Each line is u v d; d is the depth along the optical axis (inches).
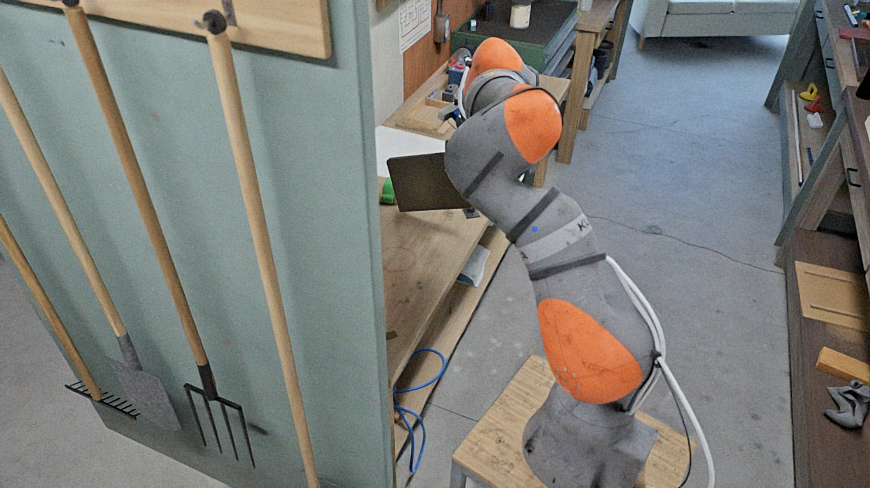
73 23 35.01
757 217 127.41
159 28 35.75
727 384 93.50
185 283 52.63
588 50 125.53
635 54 196.88
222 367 59.57
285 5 30.28
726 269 114.46
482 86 45.80
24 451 84.16
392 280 62.05
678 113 164.43
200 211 45.21
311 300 46.18
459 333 88.94
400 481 80.81
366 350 47.17
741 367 96.11
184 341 59.61
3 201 57.63
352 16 29.86
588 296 39.35
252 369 57.16
